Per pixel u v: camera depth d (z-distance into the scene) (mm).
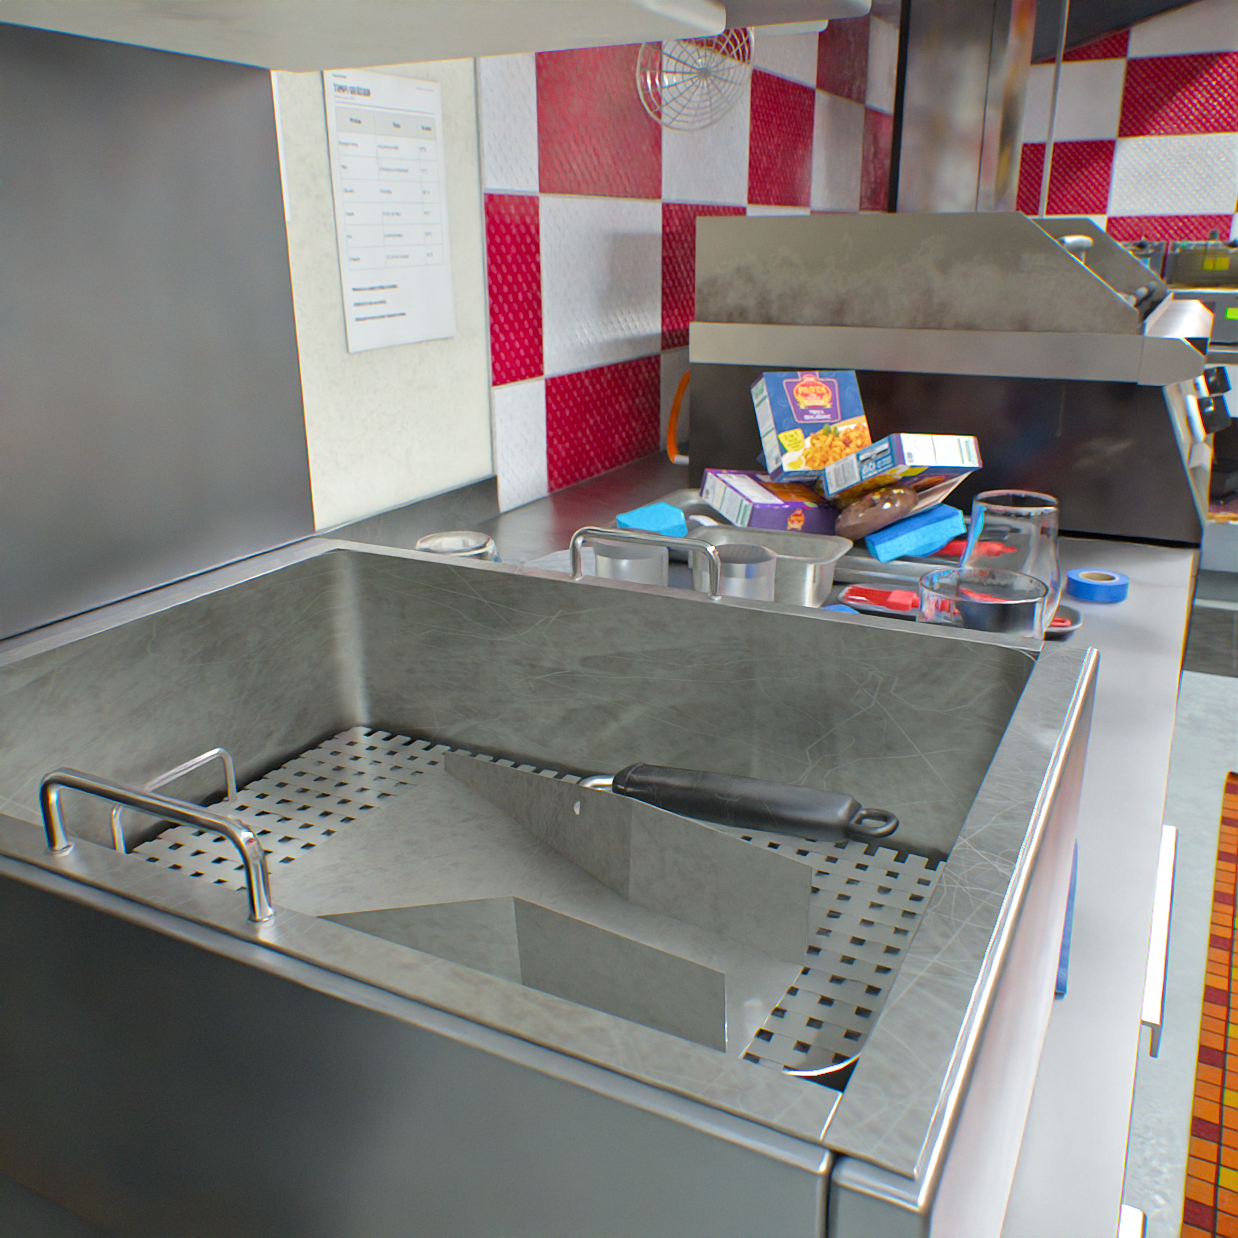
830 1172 223
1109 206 4009
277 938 292
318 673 659
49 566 531
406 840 551
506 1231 270
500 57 1447
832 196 2721
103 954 317
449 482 1490
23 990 342
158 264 562
